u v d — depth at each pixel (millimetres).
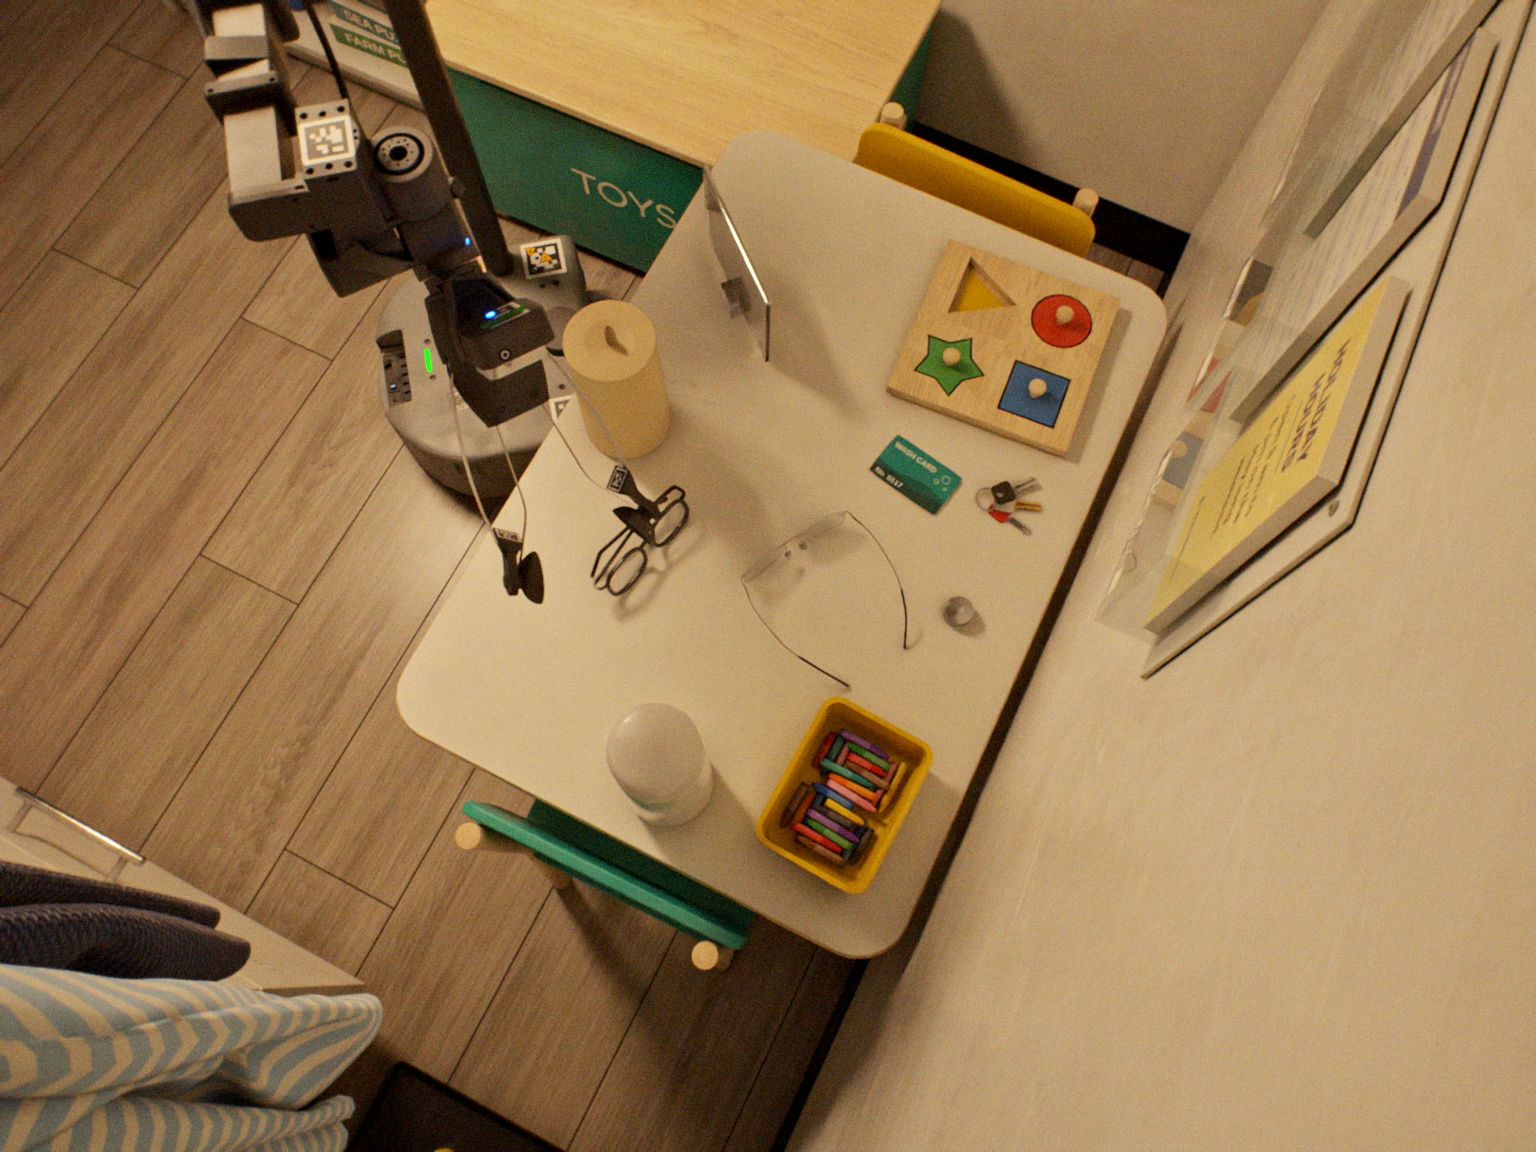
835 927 1080
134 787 1630
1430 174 483
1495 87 482
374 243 735
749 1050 1527
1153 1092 356
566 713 1143
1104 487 1342
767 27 1580
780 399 1254
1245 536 503
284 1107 668
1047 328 1266
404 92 1945
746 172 1347
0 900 506
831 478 1225
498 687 1150
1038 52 1644
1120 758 615
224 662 1689
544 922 1577
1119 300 1278
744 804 1116
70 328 1864
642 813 1050
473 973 1555
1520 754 244
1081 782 686
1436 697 294
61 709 1665
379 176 694
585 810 1113
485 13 1584
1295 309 627
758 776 1124
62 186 1951
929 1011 837
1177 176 1728
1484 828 245
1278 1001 302
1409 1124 222
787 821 1100
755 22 1582
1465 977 227
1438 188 481
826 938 1077
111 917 556
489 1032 1532
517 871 1598
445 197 727
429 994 1546
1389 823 287
